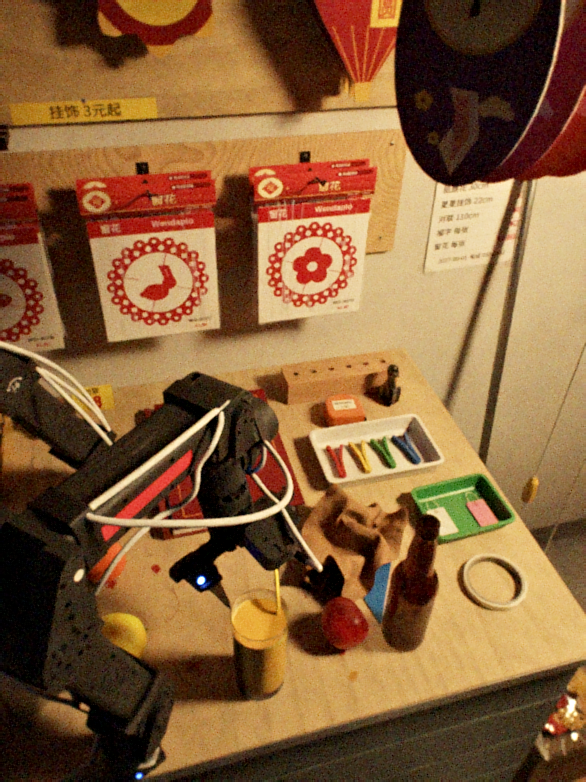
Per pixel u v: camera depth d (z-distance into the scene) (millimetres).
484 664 868
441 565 985
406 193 1185
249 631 755
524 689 934
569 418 1731
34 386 771
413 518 1052
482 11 573
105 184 987
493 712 958
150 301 1090
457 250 1291
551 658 878
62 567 446
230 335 1276
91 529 484
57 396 1257
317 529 1014
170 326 1131
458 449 1176
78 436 898
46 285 1024
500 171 665
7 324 1048
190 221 1022
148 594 932
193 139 1026
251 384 1299
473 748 1031
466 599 942
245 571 966
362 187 1064
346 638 842
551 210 1295
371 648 880
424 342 1424
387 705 823
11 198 930
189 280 1085
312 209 1065
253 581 953
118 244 1014
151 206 991
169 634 887
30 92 915
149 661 857
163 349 1254
